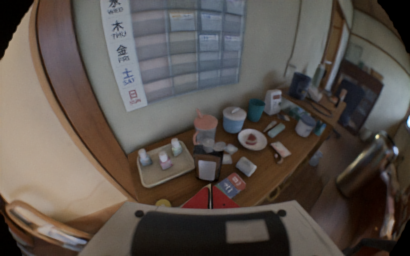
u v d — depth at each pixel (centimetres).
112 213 70.2
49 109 22.7
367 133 145.1
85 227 62.5
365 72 109.7
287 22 47.9
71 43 17.2
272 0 36.2
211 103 58.3
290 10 43.1
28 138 19.6
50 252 36.2
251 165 38.5
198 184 38.4
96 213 60.0
